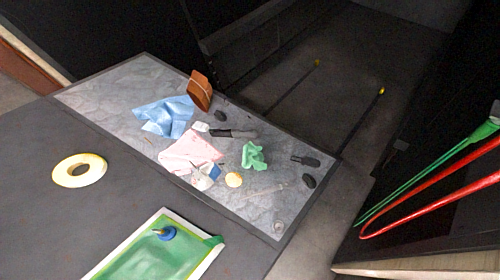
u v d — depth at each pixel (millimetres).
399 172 848
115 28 964
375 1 2671
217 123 739
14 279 472
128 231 534
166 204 577
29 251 500
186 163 637
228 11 1374
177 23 1158
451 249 265
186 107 743
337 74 2036
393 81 2032
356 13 2654
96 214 551
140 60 871
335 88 1931
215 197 596
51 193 571
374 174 1395
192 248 502
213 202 589
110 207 562
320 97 1856
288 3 1719
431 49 2343
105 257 502
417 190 405
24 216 537
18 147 632
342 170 1477
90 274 467
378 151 1587
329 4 2296
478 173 308
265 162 671
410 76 2085
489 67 581
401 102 1887
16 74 824
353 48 2274
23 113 693
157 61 879
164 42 1149
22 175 590
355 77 2030
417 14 2554
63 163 603
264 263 516
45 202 558
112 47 986
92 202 566
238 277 496
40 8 780
